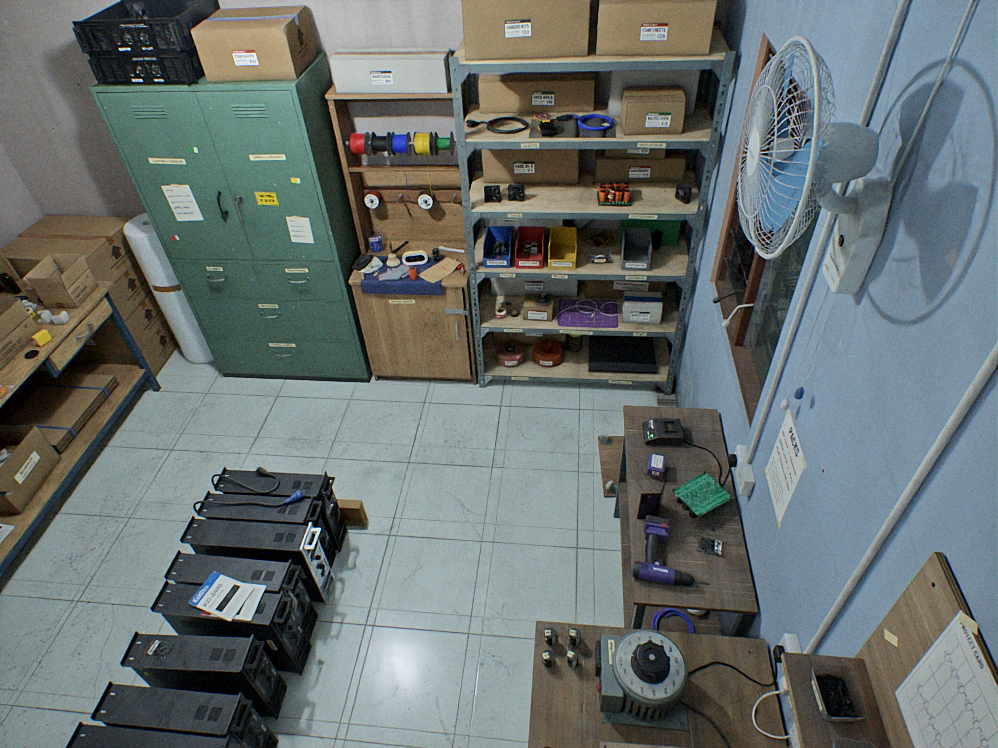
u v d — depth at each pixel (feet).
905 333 4.369
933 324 4.037
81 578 11.024
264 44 9.761
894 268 4.550
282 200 11.339
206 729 7.638
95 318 12.326
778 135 4.546
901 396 4.390
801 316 6.339
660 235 11.917
